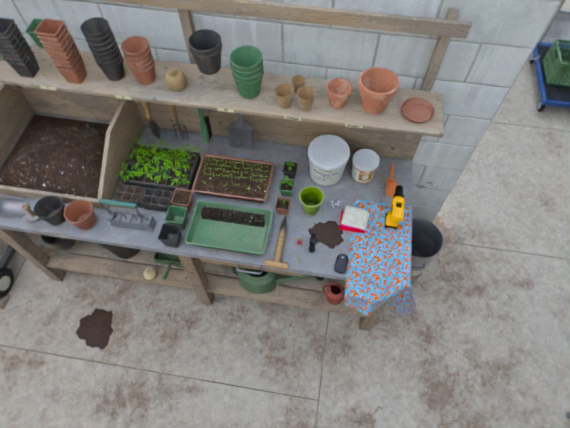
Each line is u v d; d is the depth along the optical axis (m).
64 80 1.914
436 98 1.859
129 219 2.095
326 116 1.807
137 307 2.836
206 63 1.714
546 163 3.431
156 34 1.954
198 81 1.912
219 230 2.120
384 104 1.754
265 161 2.340
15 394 2.569
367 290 1.964
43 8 1.936
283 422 2.491
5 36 1.728
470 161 3.442
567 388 2.586
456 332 2.753
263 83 1.906
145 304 2.846
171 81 1.825
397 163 2.333
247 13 1.684
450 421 2.495
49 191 2.220
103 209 2.186
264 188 2.196
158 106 2.311
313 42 1.854
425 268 2.704
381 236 2.106
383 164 2.329
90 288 2.902
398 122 1.790
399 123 1.788
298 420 2.496
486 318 2.799
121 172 2.194
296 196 2.225
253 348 2.702
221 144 2.399
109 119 2.472
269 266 2.007
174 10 1.835
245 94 1.830
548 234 3.110
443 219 3.173
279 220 2.153
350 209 2.156
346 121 1.793
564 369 2.641
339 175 2.207
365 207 2.191
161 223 2.145
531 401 2.550
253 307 2.835
